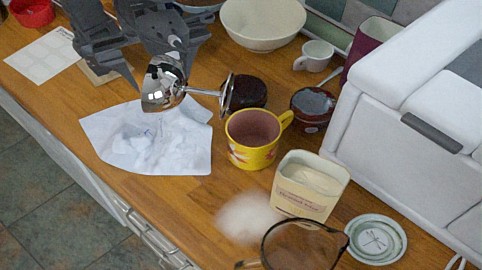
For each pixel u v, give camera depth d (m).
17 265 1.606
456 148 0.537
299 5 0.933
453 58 0.602
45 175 1.808
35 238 1.663
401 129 0.602
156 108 0.645
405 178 0.676
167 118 0.829
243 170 0.819
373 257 0.722
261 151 0.745
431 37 0.617
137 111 0.872
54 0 1.067
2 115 1.968
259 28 0.991
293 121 0.818
